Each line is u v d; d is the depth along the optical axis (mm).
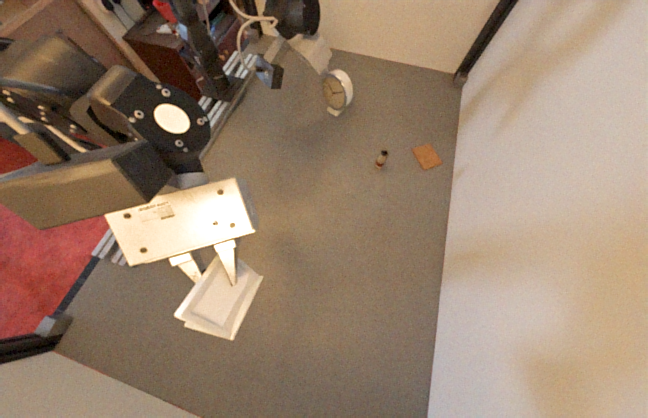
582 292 240
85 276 548
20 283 1284
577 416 214
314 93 778
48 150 113
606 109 271
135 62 1400
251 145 694
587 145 281
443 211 609
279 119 734
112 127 167
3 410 331
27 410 343
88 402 391
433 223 596
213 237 220
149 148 142
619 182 235
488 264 396
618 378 194
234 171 658
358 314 512
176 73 1437
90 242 1375
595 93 291
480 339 363
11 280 1290
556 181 310
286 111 747
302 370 472
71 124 167
